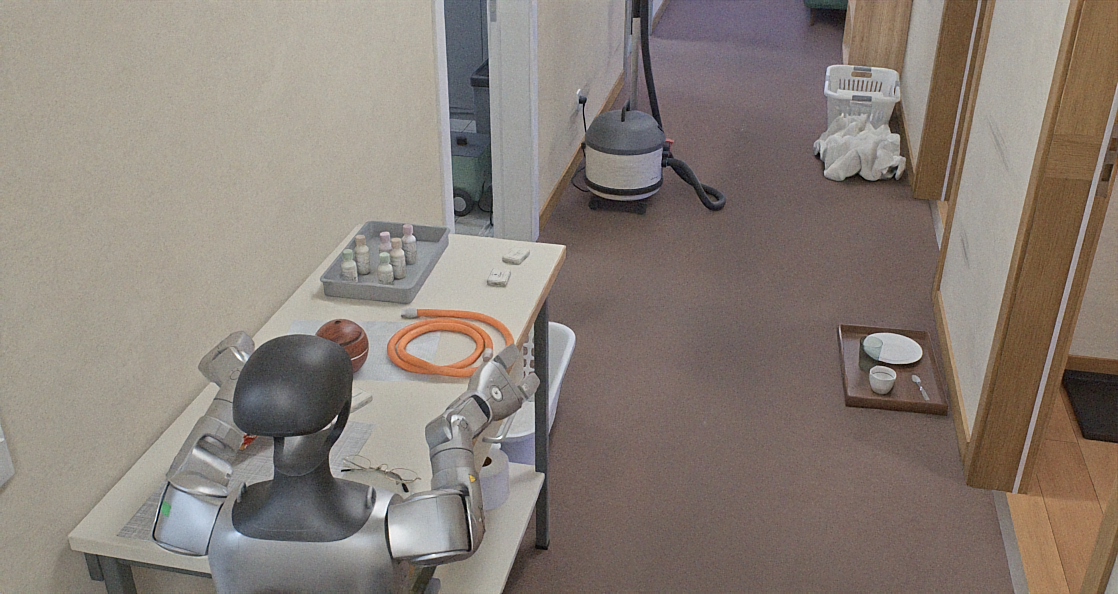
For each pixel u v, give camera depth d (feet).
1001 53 10.501
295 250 7.168
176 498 3.849
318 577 3.709
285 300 7.097
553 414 10.449
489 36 13.081
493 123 13.563
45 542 4.899
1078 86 7.963
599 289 13.121
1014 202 9.244
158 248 5.556
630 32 23.799
